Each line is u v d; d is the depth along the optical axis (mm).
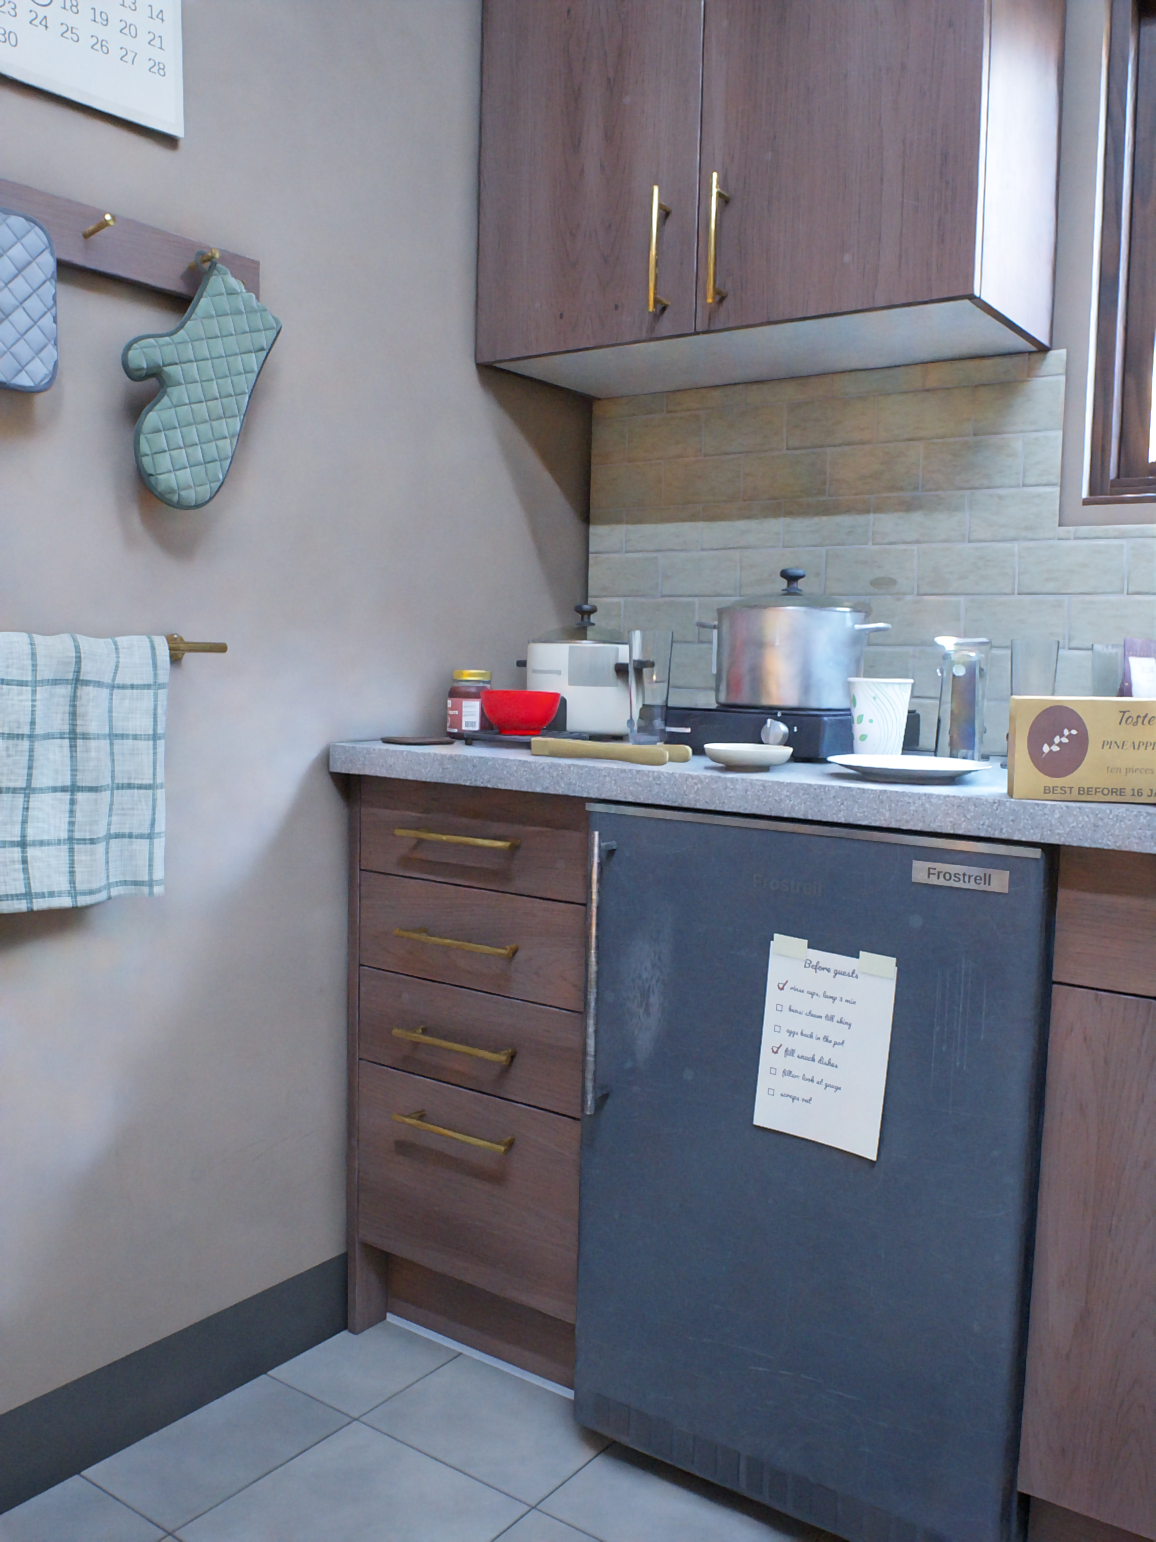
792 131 1699
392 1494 1575
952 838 1332
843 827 1402
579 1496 1582
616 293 1873
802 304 1707
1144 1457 1287
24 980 1491
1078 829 1252
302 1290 1884
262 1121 1800
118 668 1470
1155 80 1811
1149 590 1774
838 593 2041
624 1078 1582
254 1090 1785
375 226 1848
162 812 1534
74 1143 1559
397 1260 1977
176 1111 1680
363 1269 1949
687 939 1517
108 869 1491
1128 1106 1278
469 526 2060
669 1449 1574
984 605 1909
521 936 1713
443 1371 1856
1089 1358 1314
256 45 1654
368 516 1880
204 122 1600
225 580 1682
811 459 2054
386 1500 1563
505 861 1721
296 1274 1873
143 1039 1630
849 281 1667
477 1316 1888
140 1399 1663
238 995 1750
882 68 1623
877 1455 1415
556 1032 1689
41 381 1395
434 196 1940
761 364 1985
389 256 1874
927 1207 1365
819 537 2054
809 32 1676
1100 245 1823
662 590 2228
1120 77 1795
